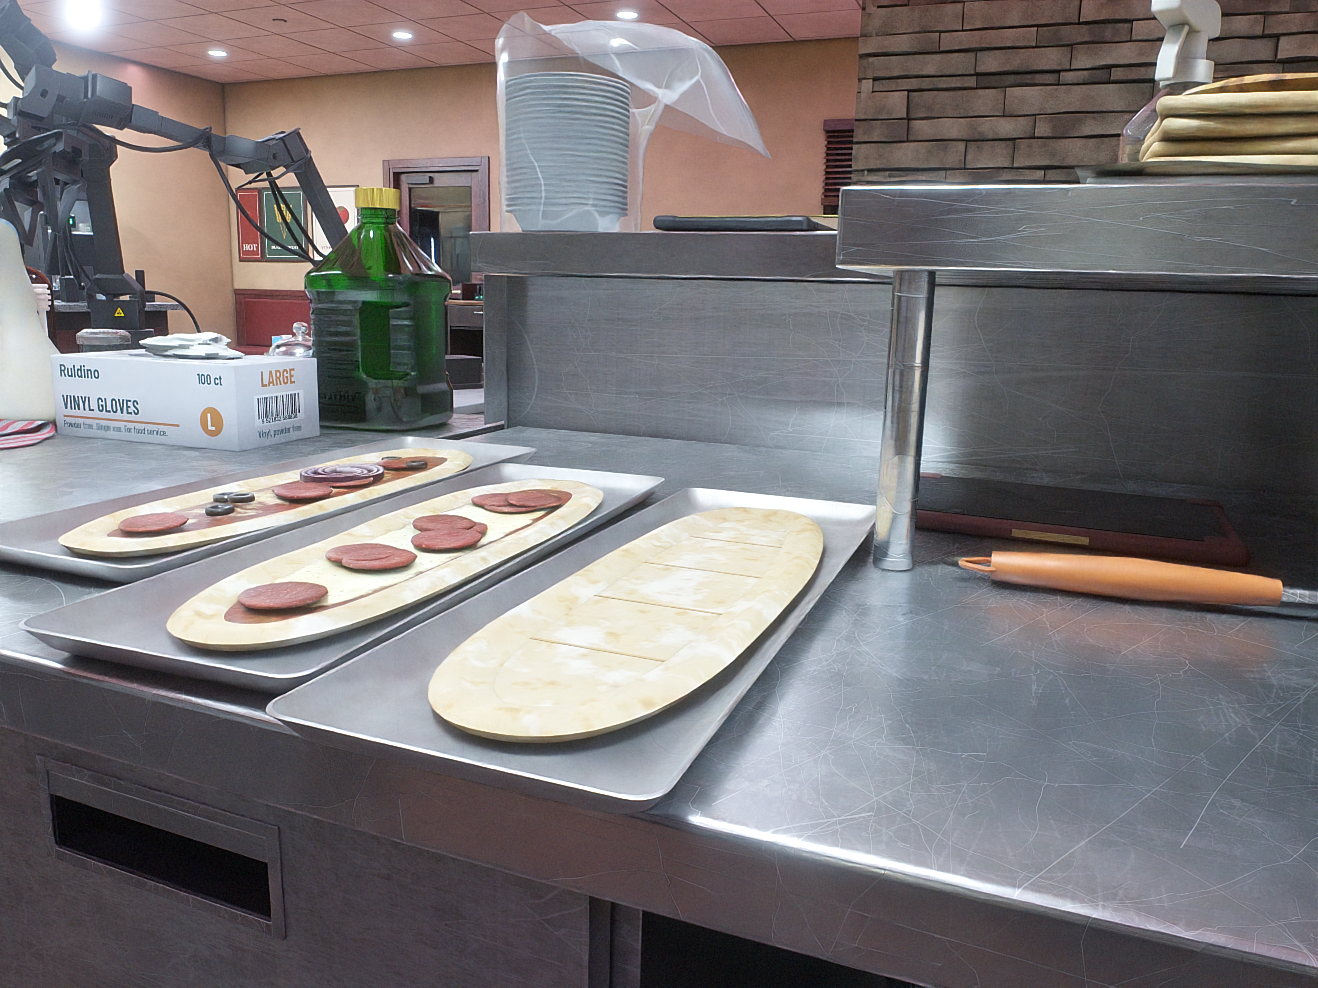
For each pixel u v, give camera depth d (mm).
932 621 506
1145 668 448
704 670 402
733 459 987
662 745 355
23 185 1235
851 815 314
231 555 542
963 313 981
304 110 8800
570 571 556
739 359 1079
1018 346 967
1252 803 327
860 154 2705
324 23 6909
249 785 383
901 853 293
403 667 410
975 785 335
